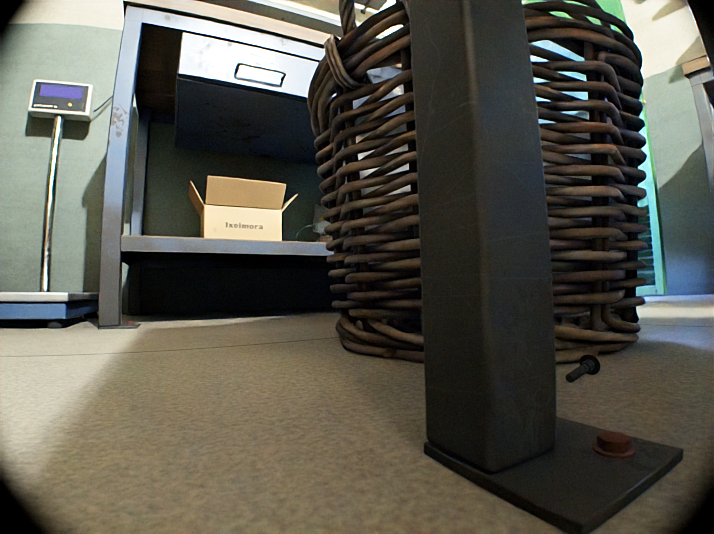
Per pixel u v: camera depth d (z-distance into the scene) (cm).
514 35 16.9
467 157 15.5
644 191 43.2
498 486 13.4
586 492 12.0
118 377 33.6
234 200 113.3
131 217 135.0
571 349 36.9
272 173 167.5
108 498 12.9
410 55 42.1
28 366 36.3
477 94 15.3
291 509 13.0
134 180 136.4
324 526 12.0
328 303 174.4
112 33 139.6
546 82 38.3
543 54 37.5
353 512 12.8
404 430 20.9
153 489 14.0
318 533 11.6
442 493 13.9
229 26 97.7
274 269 164.0
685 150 166.8
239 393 29.1
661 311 88.3
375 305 47.0
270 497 13.8
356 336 47.8
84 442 18.1
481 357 14.5
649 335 50.8
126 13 85.2
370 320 46.2
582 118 39.5
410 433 20.4
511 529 11.3
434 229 17.3
